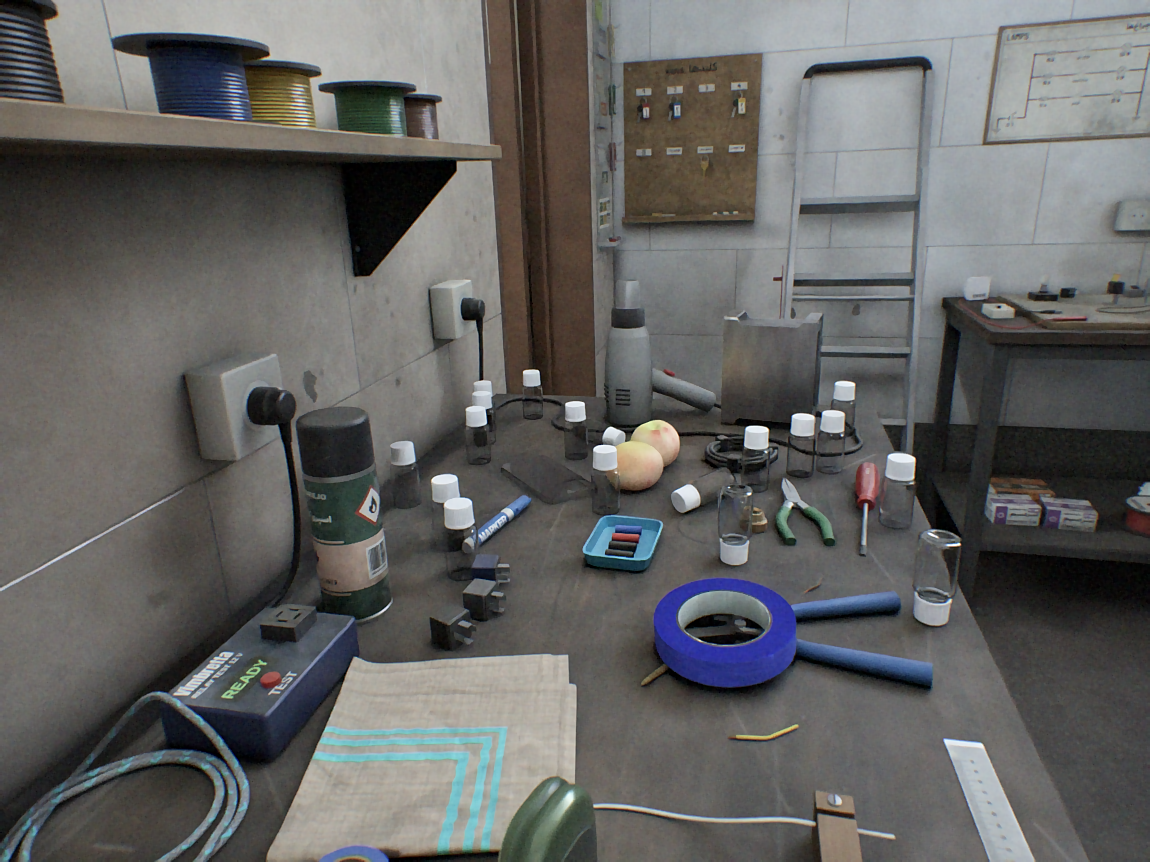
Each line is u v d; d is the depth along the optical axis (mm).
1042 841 473
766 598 668
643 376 1226
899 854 466
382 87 773
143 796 530
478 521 928
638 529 862
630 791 517
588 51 2181
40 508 556
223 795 523
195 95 527
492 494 1005
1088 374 2465
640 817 496
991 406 2029
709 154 2499
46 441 559
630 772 533
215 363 715
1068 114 2256
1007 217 2377
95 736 590
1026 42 2225
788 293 2428
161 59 521
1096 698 1868
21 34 393
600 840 481
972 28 2248
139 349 637
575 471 1074
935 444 2573
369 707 601
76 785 543
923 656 649
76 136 378
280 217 815
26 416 543
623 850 473
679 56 2444
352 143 627
